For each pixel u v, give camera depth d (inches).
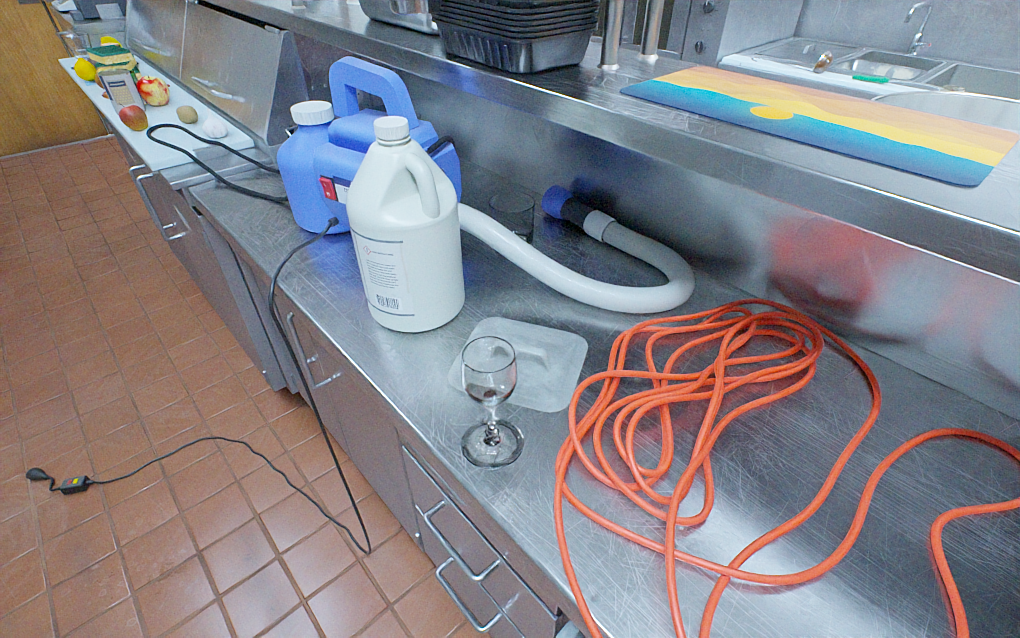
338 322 31.73
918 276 26.54
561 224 41.73
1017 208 16.23
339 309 32.75
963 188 17.37
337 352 30.09
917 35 92.84
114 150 147.44
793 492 22.70
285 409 72.26
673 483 23.02
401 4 27.57
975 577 19.86
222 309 68.99
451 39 31.26
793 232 30.42
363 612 51.57
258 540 57.37
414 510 45.22
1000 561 20.36
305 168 36.20
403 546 56.93
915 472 23.56
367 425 44.30
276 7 46.90
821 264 29.99
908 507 22.17
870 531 21.30
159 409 72.13
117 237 109.07
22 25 133.46
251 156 50.71
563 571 19.93
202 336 84.43
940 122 22.56
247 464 65.10
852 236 28.09
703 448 23.41
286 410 72.12
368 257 27.81
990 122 50.36
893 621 18.61
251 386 75.65
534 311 32.73
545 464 23.75
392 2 27.85
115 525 58.59
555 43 28.20
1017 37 86.23
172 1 67.34
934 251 16.77
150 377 76.94
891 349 29.09
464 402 26.69
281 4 48.33
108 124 77.42
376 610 51.73
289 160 36.41
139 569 54.75
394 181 25.88
